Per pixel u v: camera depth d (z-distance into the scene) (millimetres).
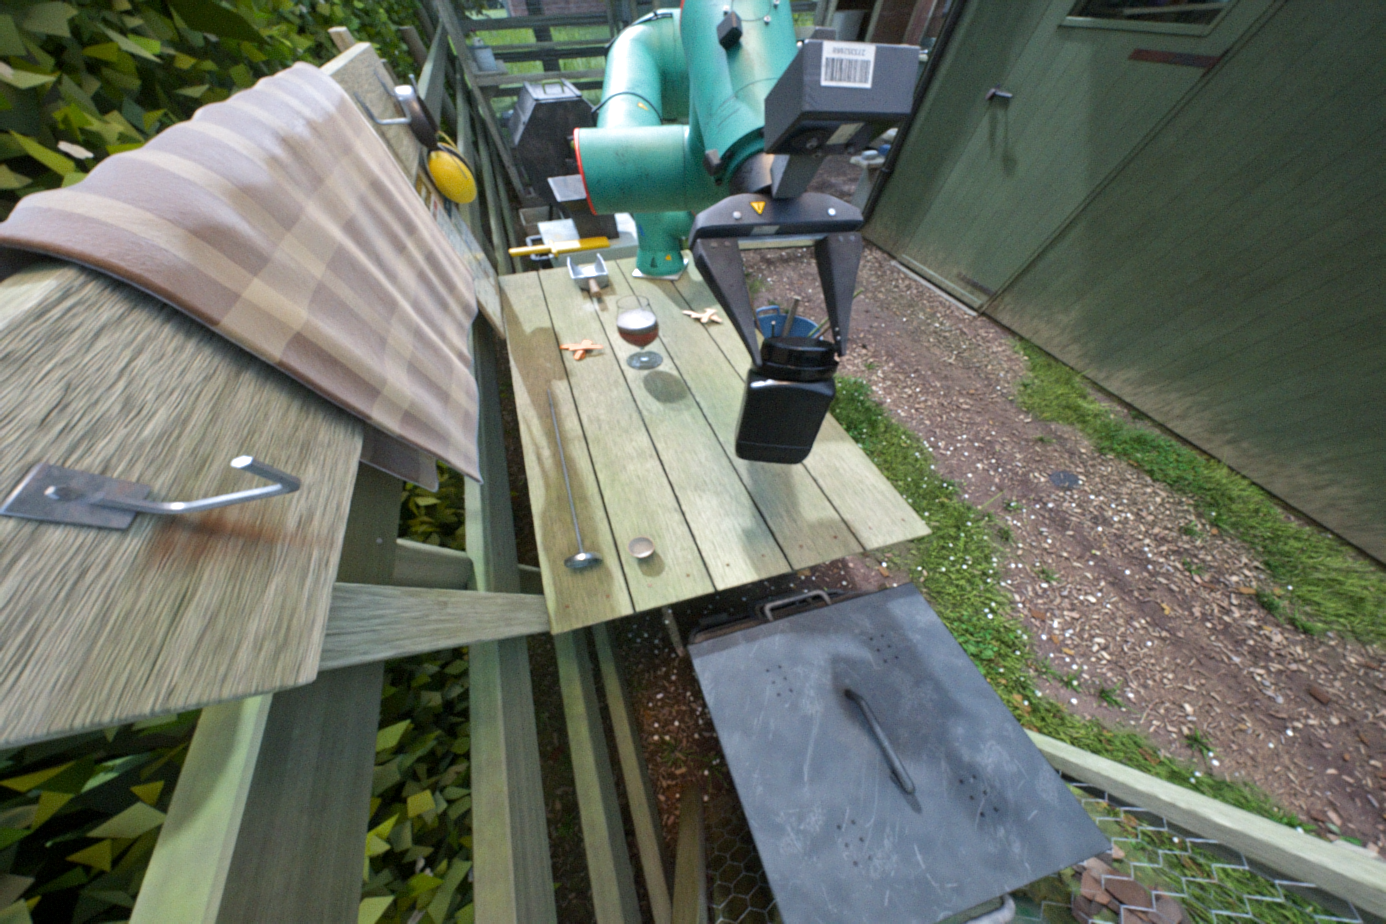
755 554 544
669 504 598
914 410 1794
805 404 298
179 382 158
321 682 237
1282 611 1217
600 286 1002
